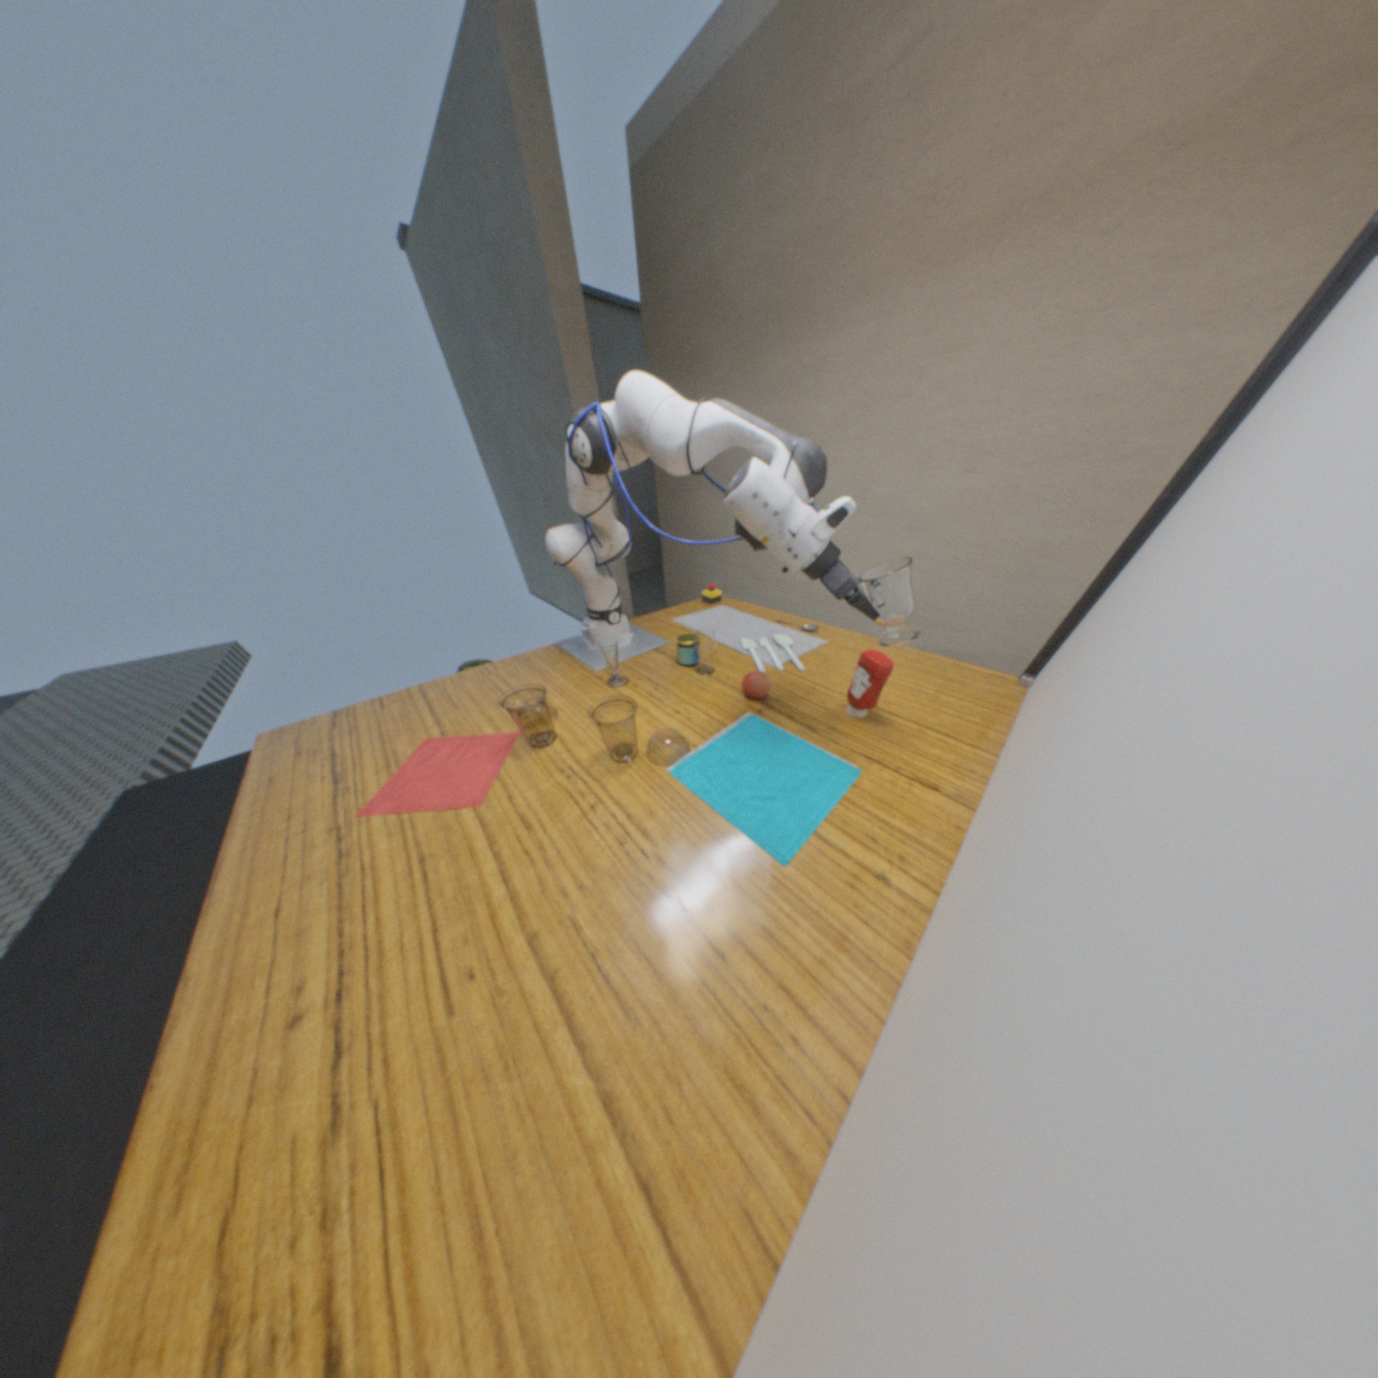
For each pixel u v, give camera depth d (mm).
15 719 2162
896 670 961
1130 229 840
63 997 954
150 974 995
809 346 1437
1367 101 630
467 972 386
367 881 478
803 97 1136
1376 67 616
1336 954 86
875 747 691
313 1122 297
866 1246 174
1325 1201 67
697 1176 270
